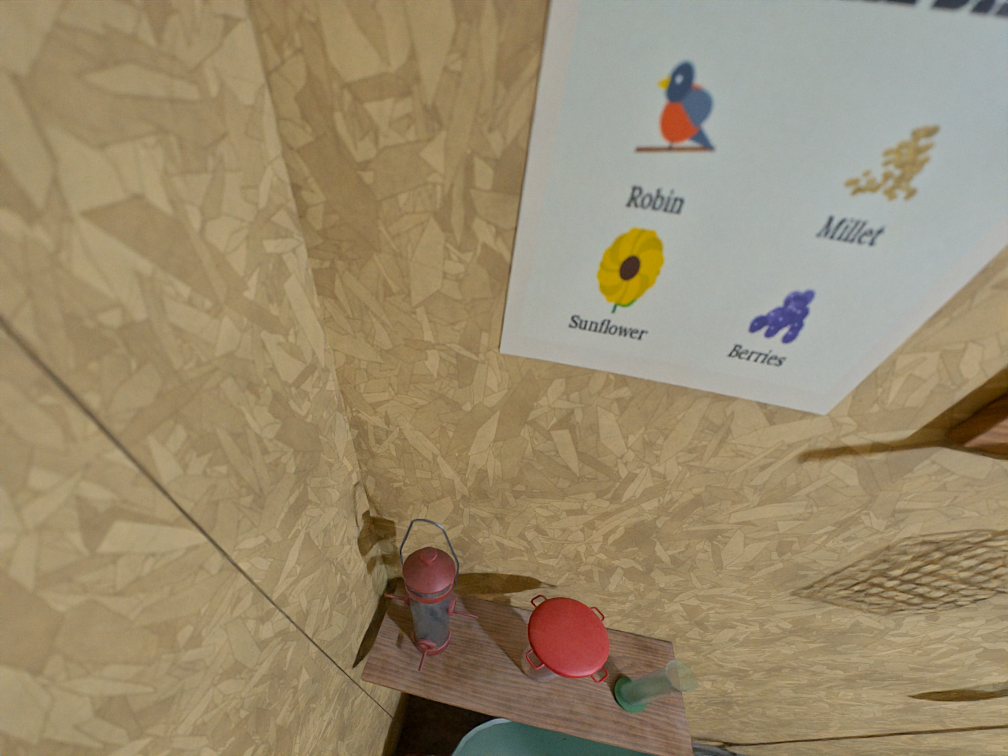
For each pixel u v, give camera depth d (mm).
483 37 147
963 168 141
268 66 169
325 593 413
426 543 542
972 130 132
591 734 509
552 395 292
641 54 141
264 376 232
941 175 144
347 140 187
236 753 292
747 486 315
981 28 114
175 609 201
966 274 167
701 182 168
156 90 128
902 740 776
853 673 560
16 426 114
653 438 301
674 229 186
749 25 128
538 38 144
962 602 363
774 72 135
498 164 183
